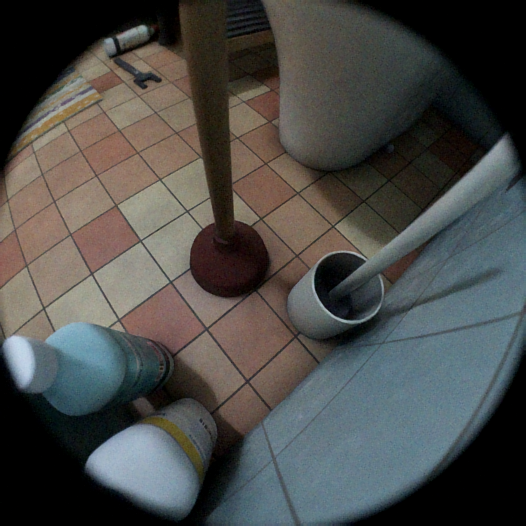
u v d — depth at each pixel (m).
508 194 0.257
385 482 0.087
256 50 0.713
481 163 0.104
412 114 0.502
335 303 0.321
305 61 0.305
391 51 0.244
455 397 0.099
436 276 0.268
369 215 0.483
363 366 0.225
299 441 0.187
